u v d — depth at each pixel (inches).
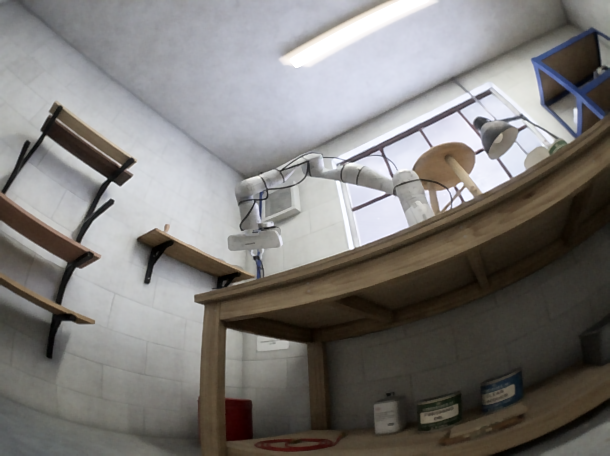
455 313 42.21
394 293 40.09
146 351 44.84
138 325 47.73
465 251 24.24
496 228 23.21
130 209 63.25
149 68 76.66
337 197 80.57
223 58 76.28
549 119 49.93
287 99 86.86
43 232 34.42
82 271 45.10
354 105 88.55
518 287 36.94
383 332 48.41
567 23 54.17
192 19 66.82
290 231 82.97
